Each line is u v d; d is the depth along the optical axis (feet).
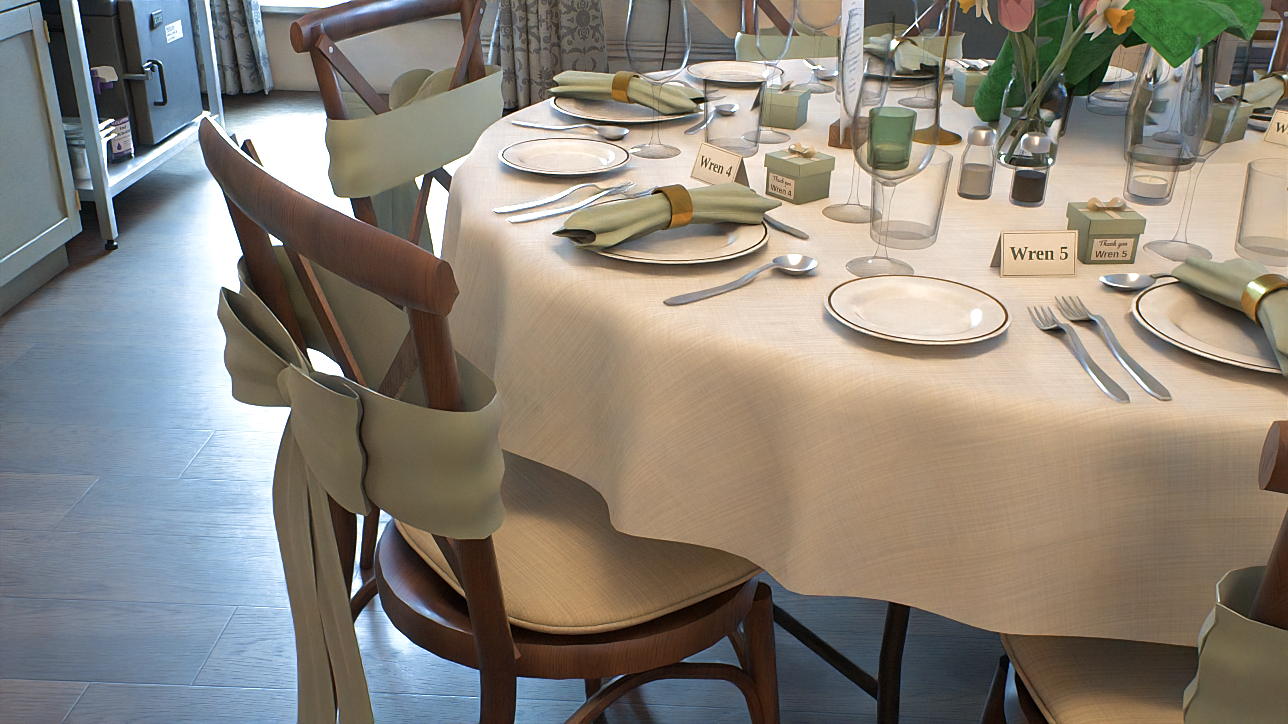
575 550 4.060
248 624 6.286
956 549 3.296
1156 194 4.654
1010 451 3.135
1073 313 3.650
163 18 12.147
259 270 3.958
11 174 9.550
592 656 3.804
